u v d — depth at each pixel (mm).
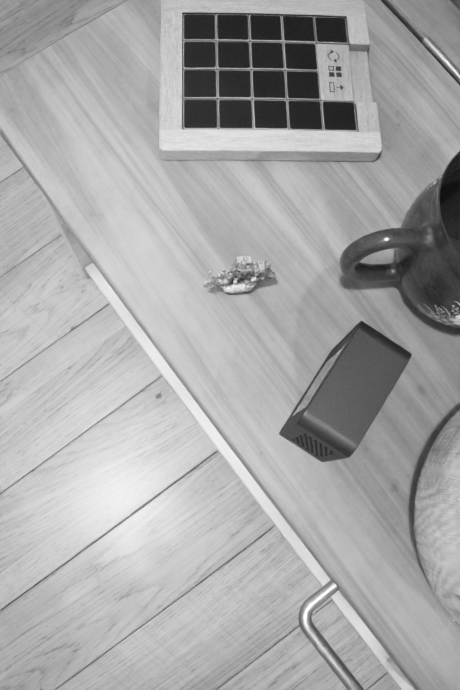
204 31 482
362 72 492
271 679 844
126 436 899
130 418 904
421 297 407
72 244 803
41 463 886
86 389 908
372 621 420
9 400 899
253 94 473
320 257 467
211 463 898
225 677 842
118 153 475
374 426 445
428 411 449
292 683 845
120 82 487
